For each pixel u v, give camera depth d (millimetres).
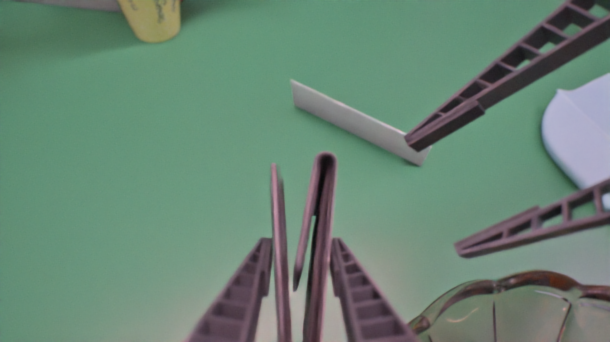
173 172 453
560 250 423
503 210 443
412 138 192
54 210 428
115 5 557
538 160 475
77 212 428
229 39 551
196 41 547
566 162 454
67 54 530
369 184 453
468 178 461
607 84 530
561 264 416
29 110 487
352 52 546
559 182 462
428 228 431
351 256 169
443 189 453
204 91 508
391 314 129
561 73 540
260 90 511
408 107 506
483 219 437
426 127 189
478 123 497
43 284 392
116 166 455
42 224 420
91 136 472
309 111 496
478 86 185
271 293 394
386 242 422
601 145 455
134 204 434
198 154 465
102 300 386
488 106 186
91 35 547
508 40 566
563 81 533
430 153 475
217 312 135
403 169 464
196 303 388
